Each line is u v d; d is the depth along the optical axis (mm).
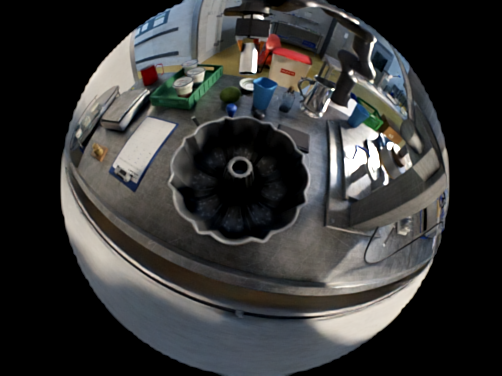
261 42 296
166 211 319
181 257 218
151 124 405
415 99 86
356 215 331
